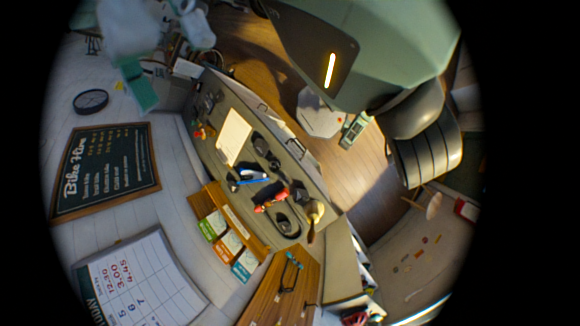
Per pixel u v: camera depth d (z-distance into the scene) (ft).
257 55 4.276
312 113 2.849
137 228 0.578
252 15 4.010
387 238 1.827
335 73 0.365
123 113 1.018
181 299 0.401
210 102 1.723
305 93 2.859
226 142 1.661
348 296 0.737
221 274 0.992
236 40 4.730
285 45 0.602
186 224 1.199
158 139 1.633
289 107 3.962
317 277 1.620
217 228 1.401
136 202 0.745
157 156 1.439
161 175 1.330
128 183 0.730
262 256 1.393
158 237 0.739
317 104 2.742
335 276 1.462
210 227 1.337
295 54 0.570
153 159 1.292
